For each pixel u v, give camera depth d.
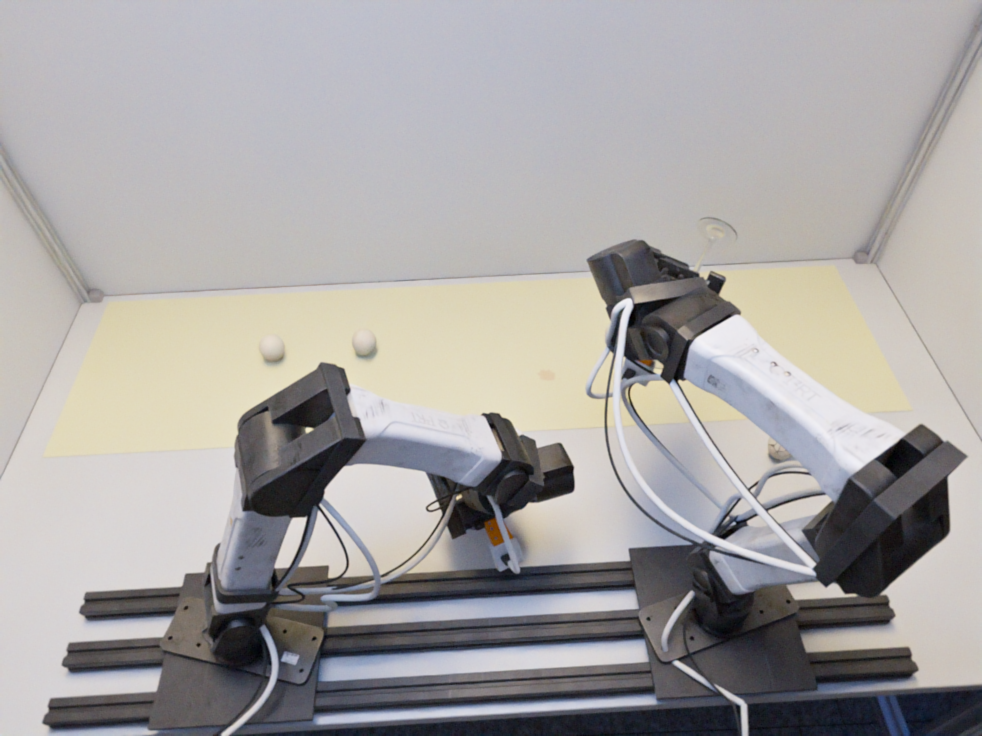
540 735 1.567
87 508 1.088
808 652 0.899
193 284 1.385
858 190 1.296
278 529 0.718
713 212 1.317
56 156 1.162
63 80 1.067
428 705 0.887
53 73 1.059
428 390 1.222
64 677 0.927
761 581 0.756
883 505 0.529
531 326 1.315
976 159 1.112
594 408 1.190
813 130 1.197
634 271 0.724
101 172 1.189
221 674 0.890
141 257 1.329
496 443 0.770
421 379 1.239
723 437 1.148
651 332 0.694
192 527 1.064
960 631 0.941
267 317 1.345
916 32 1.078
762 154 1.227
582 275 1.404
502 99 1.126
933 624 0.947
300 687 0.878
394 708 0.889
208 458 1.143
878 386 1.207
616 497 1.081
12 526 1.071
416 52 1.062
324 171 1.209
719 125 1.181
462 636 0.920
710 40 1.071
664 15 1.040
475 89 1.111
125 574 1.018
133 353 1.293
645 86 1.122
